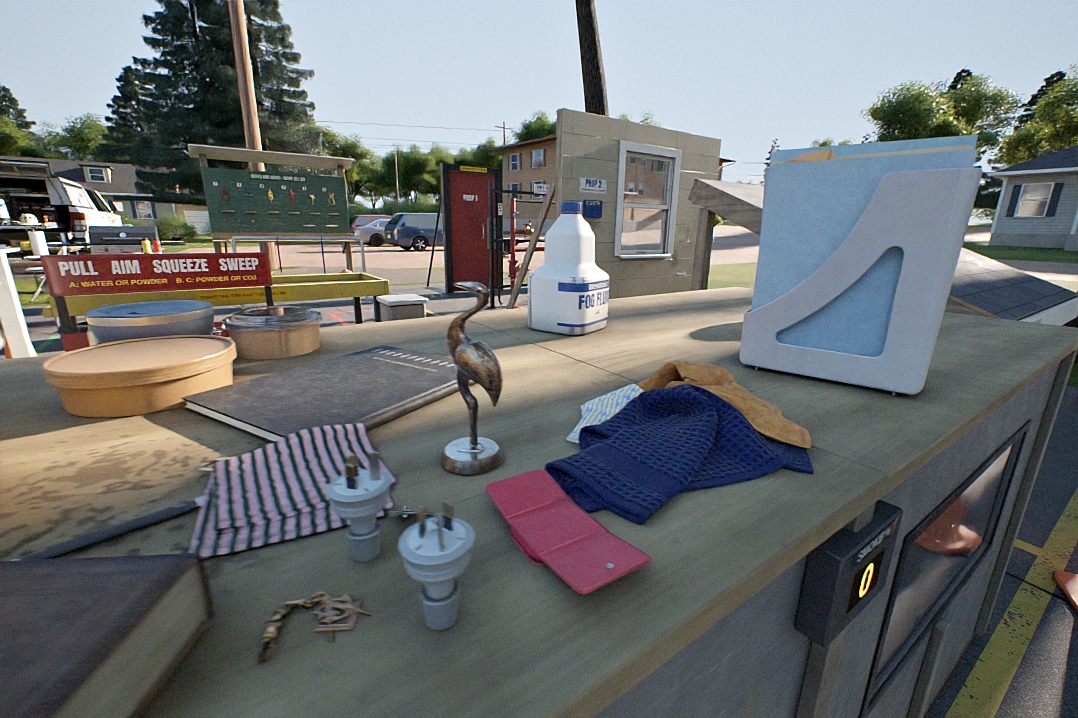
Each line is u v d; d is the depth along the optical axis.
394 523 0.351
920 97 34.888
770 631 0.428
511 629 0.260
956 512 1.370
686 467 0.411
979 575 1.150
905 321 0.612
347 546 0.325
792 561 0.341
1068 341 0.992
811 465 0.442
